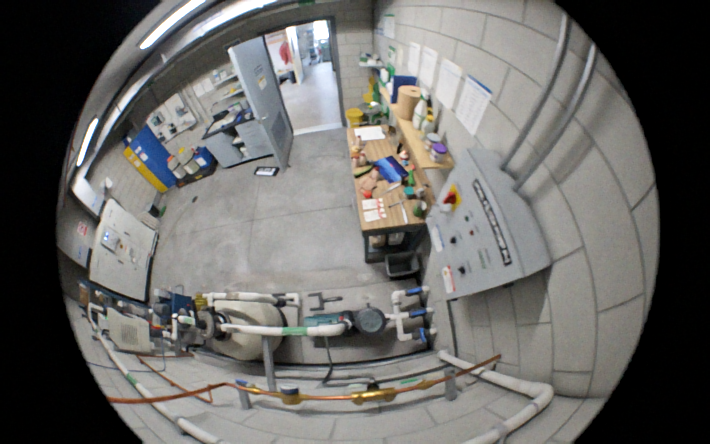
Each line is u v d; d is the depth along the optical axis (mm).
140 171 2035
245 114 2209
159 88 1177
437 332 1380
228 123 2161
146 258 1947
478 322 807
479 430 251
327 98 3839
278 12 1067
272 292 1974
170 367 634
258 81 1603
